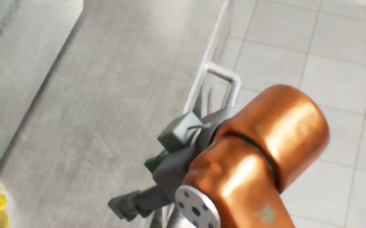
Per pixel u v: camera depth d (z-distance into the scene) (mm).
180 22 1314
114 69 1243
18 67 1095
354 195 2227
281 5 2725
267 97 721
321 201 2212
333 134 2366
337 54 2580
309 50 2589
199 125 799
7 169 1116
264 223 686
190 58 1262
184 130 813
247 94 2461
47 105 1193
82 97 1204
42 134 1157
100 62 1252
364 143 2347
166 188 819
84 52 1265
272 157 686
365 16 2699
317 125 714
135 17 1319
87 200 1085
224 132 714
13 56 1070
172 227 1153
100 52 1266
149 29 1302
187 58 1262
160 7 1336
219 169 674
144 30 1300
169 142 823
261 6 2720
